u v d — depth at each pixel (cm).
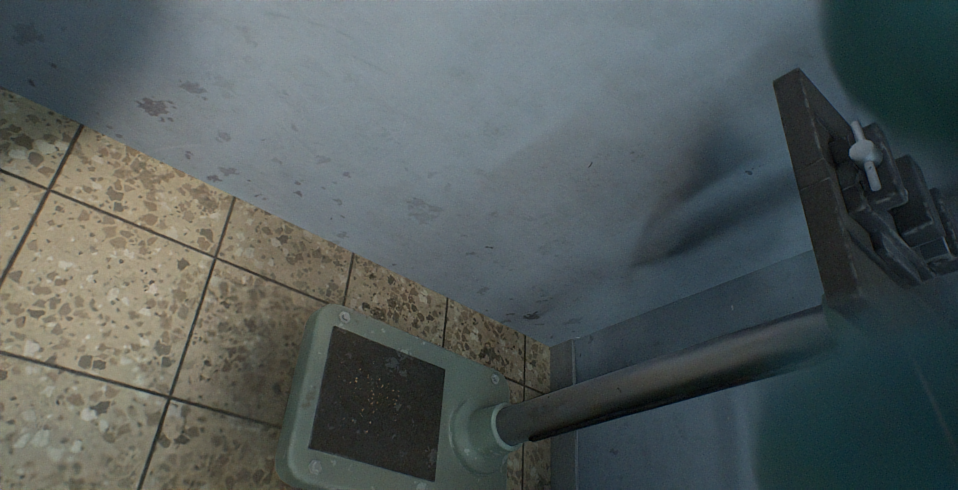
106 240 106.1
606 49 93.3
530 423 123.2
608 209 123.1
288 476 108.9
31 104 106.2
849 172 66.2
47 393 93.5
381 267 142.3
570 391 118.4
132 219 110.1
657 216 124.3
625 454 143.5
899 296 66.3
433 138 109.2
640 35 91.2
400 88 100.6
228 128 109.5
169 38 95.1
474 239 132.8
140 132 111.3
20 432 90.1
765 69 95.3
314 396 114.9
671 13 88.2
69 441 93.2
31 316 95.6
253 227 124.7
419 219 128.0
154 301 107.6
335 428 114.8
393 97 102.2
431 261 140.3
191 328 110.0
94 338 99.9
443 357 138.4
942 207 72.8
